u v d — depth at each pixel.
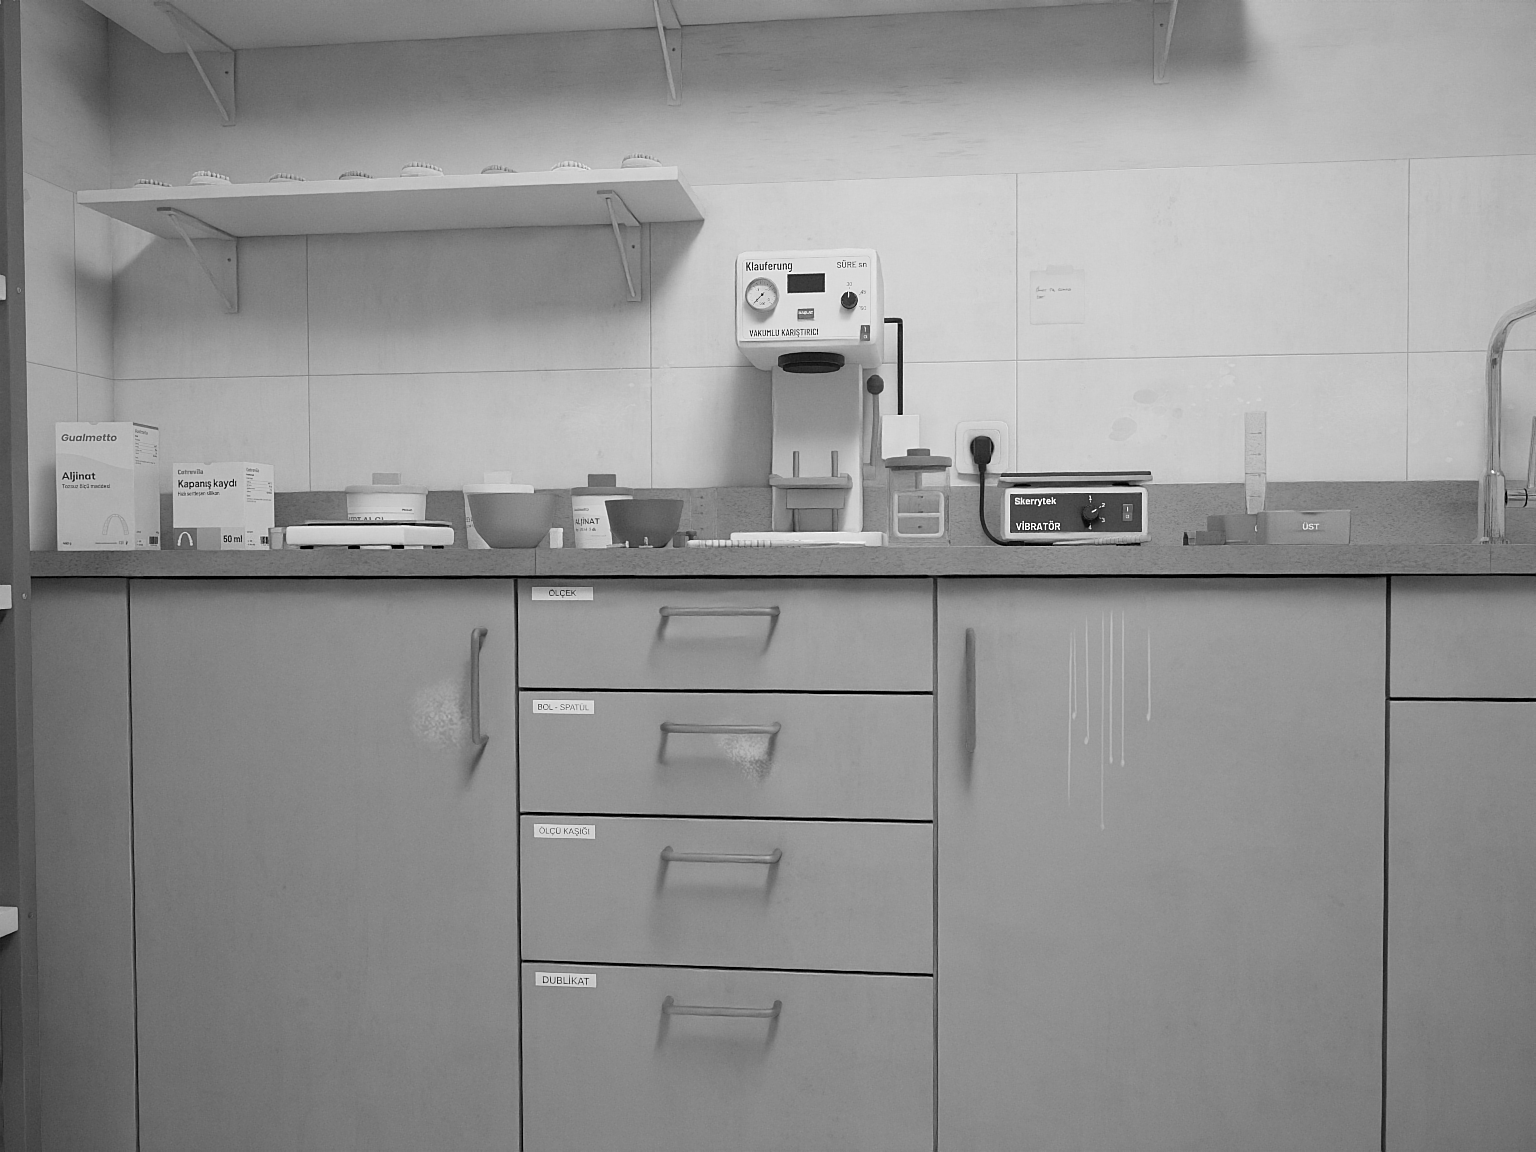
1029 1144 1.503
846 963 1.523
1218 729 1.466
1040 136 2.076
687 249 2.148
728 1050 1.542
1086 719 1.483
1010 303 2.088
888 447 2.062
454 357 2.200
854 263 1.849
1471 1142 1.445
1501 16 1.989
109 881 1.631
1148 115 2.055
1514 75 1.989
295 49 2.220
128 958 1.631
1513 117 1.991
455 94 2.188
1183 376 2.059
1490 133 1.996
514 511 1.625
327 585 1.587
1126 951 1.484
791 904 1.529
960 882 1.505
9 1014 1.532
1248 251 2.043
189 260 2.252
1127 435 2.072
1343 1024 1.458
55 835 1.638
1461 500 1.998
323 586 1.587
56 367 2.124
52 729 1.635
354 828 1.591
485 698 1.567
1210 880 1.471
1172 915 1.477
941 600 1.499
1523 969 1.433
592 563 1.530
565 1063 1.567
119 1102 1.637
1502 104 1.992
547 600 1.554
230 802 1.609
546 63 2.168
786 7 2.064
